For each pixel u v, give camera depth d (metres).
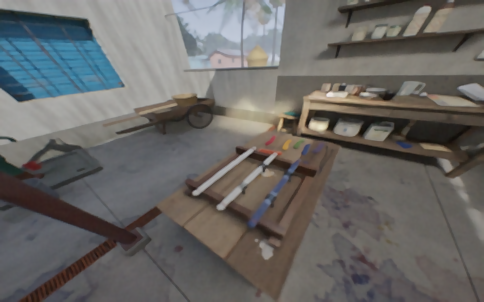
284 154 0.820
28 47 1.789
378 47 1.493
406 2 1.247
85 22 2.019
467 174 1.464
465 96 1.352
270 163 0.702
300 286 0.818
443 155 1.425
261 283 0.353
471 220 1.076
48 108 1.968
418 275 0.830
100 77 2.283
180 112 2.447
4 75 1.742
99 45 2.204
